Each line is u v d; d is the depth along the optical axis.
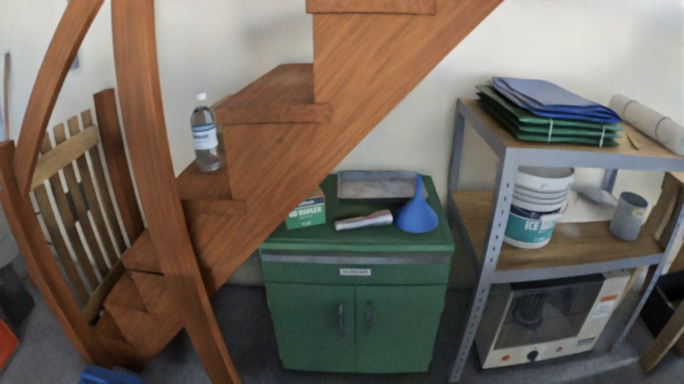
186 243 0.768
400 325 1.148
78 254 1.170
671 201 1.145
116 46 0.560
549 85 1.066
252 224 0.811
